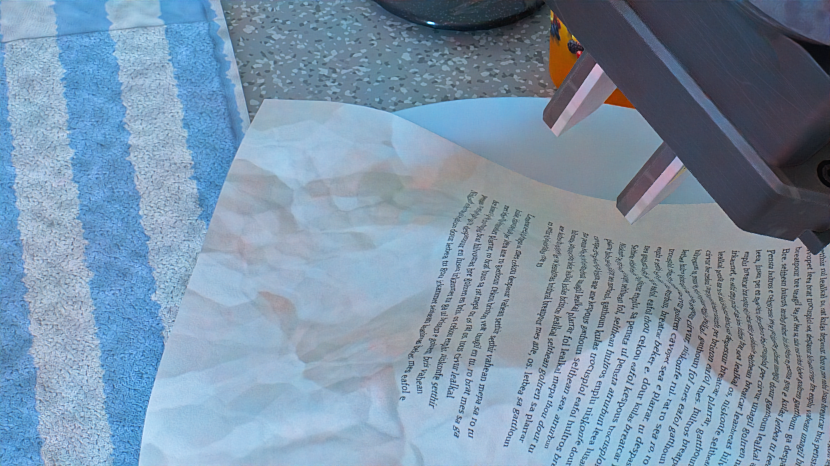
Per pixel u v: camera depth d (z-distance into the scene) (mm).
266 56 840
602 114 759
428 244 658
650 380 611
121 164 765
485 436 583
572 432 601
